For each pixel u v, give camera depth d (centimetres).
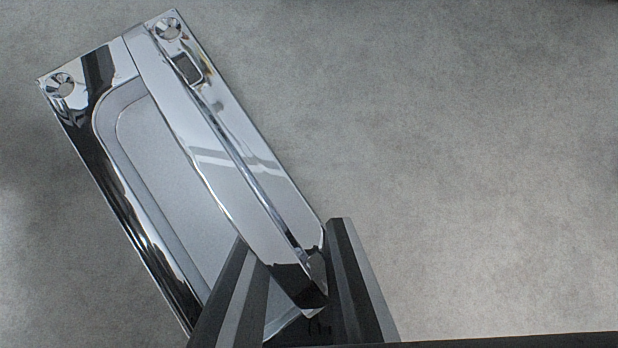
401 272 11.8
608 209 12.9
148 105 12.0
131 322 10.9
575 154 13.3
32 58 12.3
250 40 13.1
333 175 12.3
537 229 12.5
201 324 5.2
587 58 14.1
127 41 8.0
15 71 12.1
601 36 14.4
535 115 13.4
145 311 11.0
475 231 12.3
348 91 13.0
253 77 12.8
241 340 5.4
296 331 9.8
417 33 13.7
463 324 11.7
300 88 12.9
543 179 12.9
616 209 12.9
